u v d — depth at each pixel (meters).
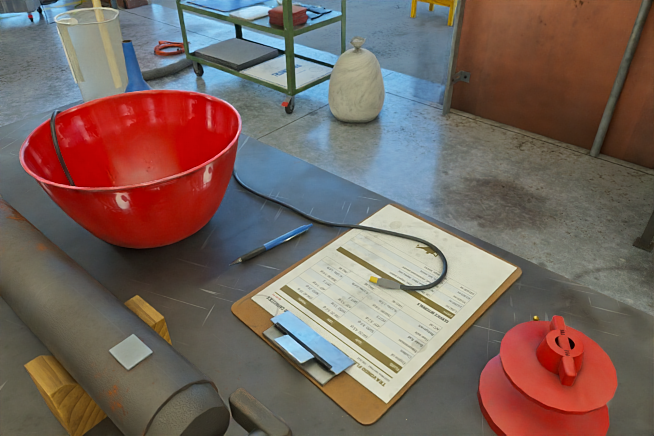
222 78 3.641
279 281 0.661
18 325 0.611
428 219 0.774
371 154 2.745
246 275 0.678
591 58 2.547
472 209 2.330
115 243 0.680
